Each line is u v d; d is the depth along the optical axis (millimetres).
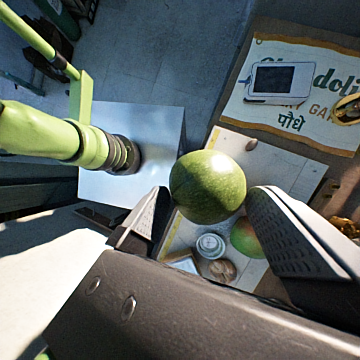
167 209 91
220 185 53
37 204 986
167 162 331
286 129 256
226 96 270
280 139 261
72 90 200
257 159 240
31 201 918
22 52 1050
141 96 1077
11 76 1000
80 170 380
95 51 1105
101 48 1093
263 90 234
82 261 322
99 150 206
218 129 247
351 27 226
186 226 278
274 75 228
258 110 262
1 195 718
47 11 905
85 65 1135
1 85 1320
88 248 367
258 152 239
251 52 252
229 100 267
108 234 456
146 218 58
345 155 243
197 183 55
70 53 1129
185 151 798
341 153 244
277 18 253
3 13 114
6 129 112
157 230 71
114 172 309
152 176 342
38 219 395
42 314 208
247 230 196
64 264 298
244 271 266
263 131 265
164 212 84
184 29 966
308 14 232
